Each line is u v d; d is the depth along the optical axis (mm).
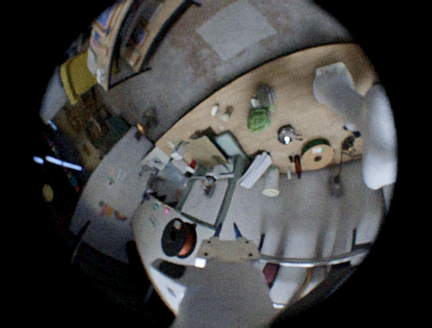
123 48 601
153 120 2082
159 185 2185
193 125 655
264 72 299
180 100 1561
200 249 116
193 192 1238
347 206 222
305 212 414
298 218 422
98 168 1621
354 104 71
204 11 421
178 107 1689
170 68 1141
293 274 199
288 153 540
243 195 800
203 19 520
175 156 799
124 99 1927
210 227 390
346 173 318
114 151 2042
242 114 482
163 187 1955
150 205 1787
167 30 649
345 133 263
